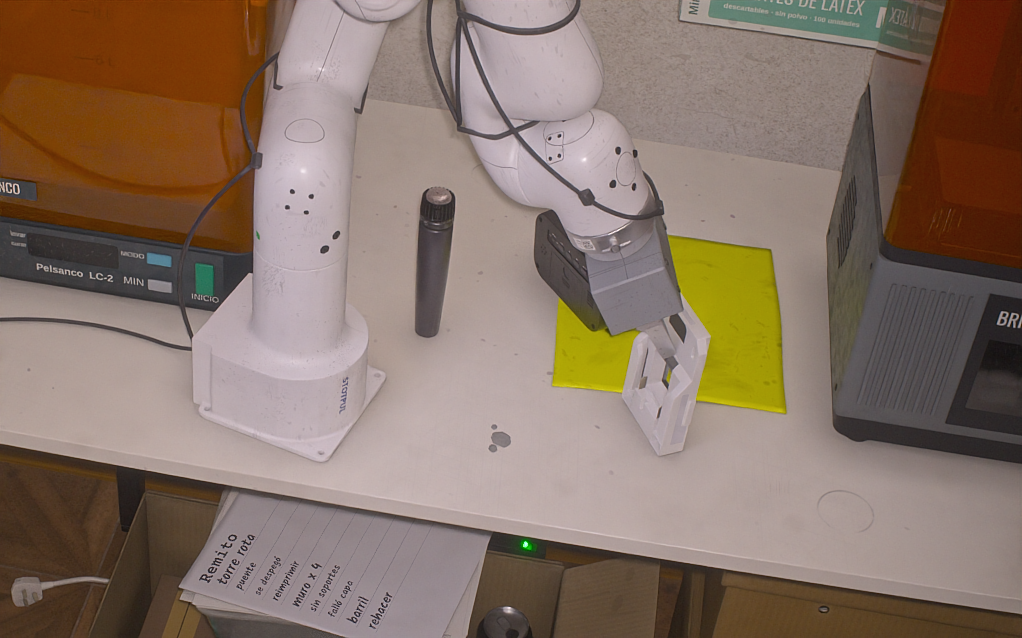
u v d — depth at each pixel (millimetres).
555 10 1245
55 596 2281
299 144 1346
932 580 1393
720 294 1675
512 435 1512
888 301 1400
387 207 1766
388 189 1791
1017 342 1398
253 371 1452
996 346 1405
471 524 1446
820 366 1601
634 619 1926
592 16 1855
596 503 1451
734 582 1713
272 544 1908
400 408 1533
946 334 1410
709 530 1431
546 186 1349
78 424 1499
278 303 1424
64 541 2359
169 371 1558
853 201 1546
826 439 1523
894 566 1405
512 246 1724
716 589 1821
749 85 1868
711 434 1523
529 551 2203
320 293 1418
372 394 1538
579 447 1503
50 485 2441
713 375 1580
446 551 1886
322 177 1346
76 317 1611
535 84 1273
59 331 1594
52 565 2324
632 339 1615
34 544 2352
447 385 1559
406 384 1558
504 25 1246
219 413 1503
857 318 1437
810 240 1755
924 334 1415
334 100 1404
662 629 2280
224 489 2415
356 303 1644
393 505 1450
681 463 1493
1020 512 1458
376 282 1670
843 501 1463
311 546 1903
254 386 1462
